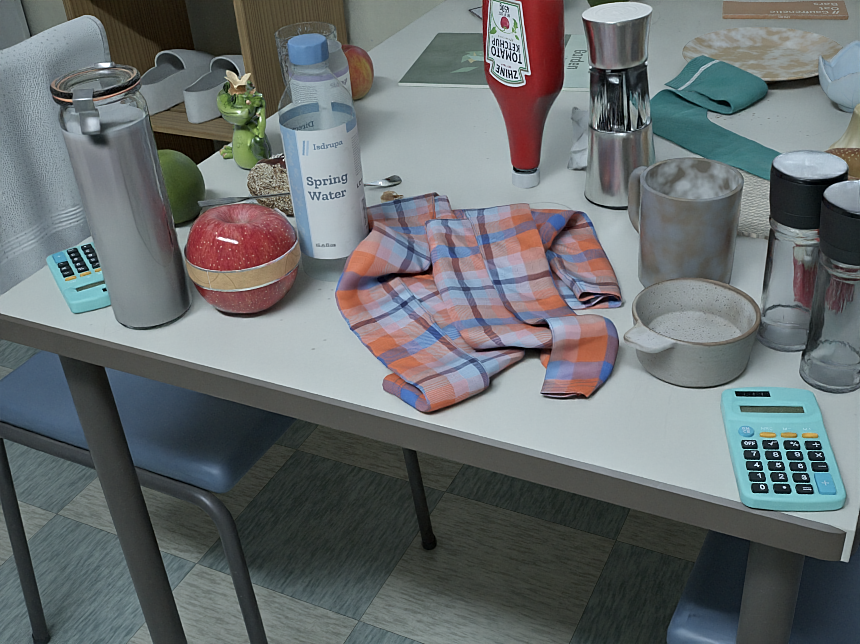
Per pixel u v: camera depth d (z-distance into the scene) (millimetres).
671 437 705
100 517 1767
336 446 1884
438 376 750
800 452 665
